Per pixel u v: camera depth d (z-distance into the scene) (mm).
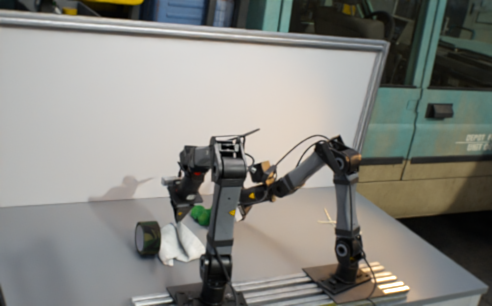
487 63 3841
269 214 2385
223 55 2245
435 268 2208
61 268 1820
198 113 2294
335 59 2482
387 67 4429
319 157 1880
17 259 1825
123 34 2045
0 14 1821
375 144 3007
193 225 2200
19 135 2021
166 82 2185
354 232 1859
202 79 2245
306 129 2557
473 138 3304
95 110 2106
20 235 1948
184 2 2481
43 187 2131
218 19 2572
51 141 2079
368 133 2961
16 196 2099
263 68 2344
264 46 2308
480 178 3470
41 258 1850
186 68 2198
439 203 3413
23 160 2061
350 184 1825
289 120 2498
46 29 1927
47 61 1968
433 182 3308
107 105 2118
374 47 2509
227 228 1649
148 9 2510
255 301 1762
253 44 2284
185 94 2238
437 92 3089
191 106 2268
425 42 2978
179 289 1741
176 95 2223
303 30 4647
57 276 1780
